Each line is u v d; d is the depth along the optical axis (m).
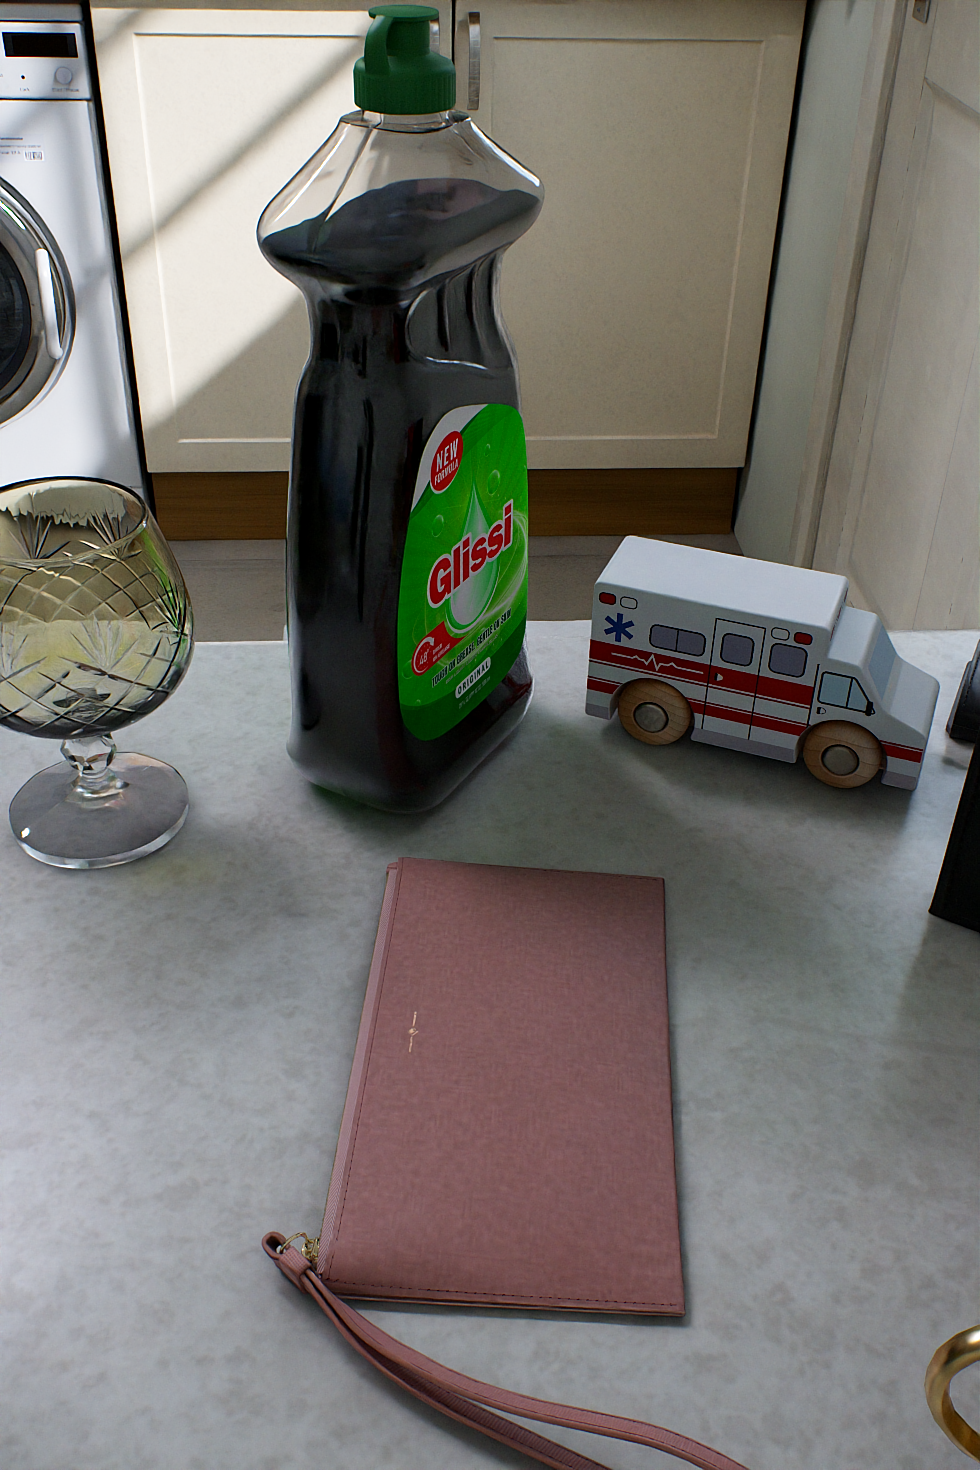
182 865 0.530
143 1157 0.424
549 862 0.536
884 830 0.556
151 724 0.602
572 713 0.615
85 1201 0.411
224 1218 0.407
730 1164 0.427
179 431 2.359
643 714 0.587
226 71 2.054
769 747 0.577
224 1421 0.360
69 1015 0.468
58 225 2.173
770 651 0.553
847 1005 0.480
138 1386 0.366
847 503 1.969
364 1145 0.418
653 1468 0.352
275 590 2.392
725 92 2.116
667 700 0.581
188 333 2.267
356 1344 0.368
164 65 2.043
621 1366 0.374
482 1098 0.433
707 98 2.119
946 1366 0.275
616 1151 0.422
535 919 0.499
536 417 2.388
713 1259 0.400
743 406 2.397
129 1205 0.410
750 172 2.180
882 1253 0.403
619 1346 0.378
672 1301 0.385
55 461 2.390
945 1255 0.403
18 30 2.015
